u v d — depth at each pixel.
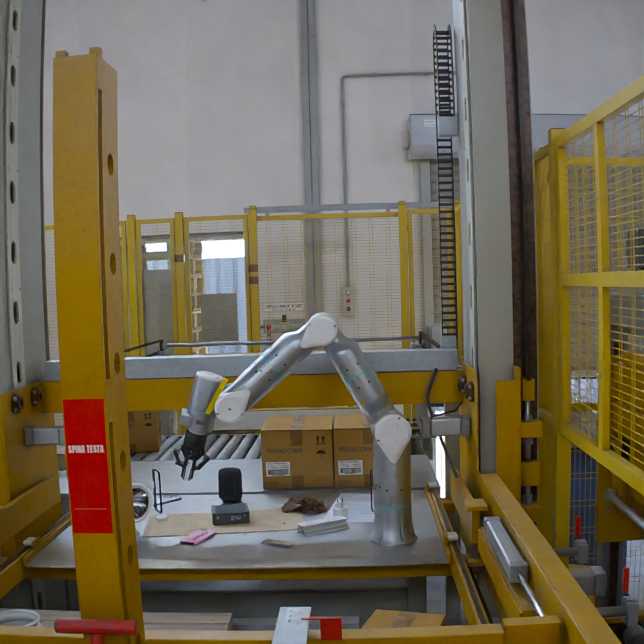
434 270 6.498
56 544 2.837
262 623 2.594
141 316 5.563
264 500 3.421
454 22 3.107
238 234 6.637
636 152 6.176
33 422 3.071
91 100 0.940
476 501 2.557
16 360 2.951
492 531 2.215
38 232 3.207
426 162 6.397
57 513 3.286
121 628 0.967
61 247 0.957
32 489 2.919
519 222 2.815
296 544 2.820
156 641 1.579
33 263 3.155
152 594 3.658
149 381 3.153
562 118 6.113
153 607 3.664
